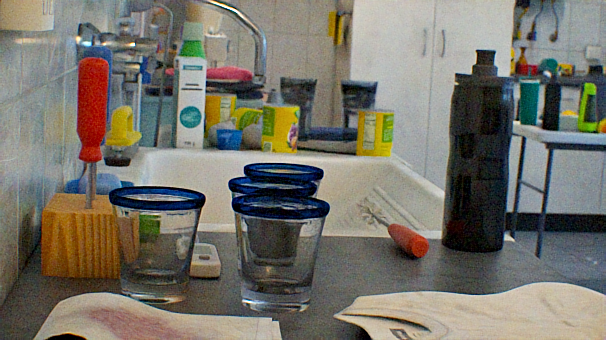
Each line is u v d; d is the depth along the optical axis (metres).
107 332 0.781
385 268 1.146
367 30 5.931
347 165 2.061
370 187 2.012
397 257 1.204
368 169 2.056
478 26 5.994
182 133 2.254
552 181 6.219
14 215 0.991
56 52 1.283
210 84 4.188
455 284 1.088
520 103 4.724
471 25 5.989
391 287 1.064
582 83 4.696
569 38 6.656
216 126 2.363
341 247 1.242
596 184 6.252
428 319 0.868
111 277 1.033
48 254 1.024
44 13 0.878
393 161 2.051
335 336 0.886
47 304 0.927
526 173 6.196
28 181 1.082
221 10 1.652
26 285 0.985
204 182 2.034
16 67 0.963
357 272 1.121
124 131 1.866
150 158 1.987
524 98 4.696
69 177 1.516
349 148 2.368
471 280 1.109
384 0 5.919
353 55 5.941
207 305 0.960
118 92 2.712
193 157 2.029
